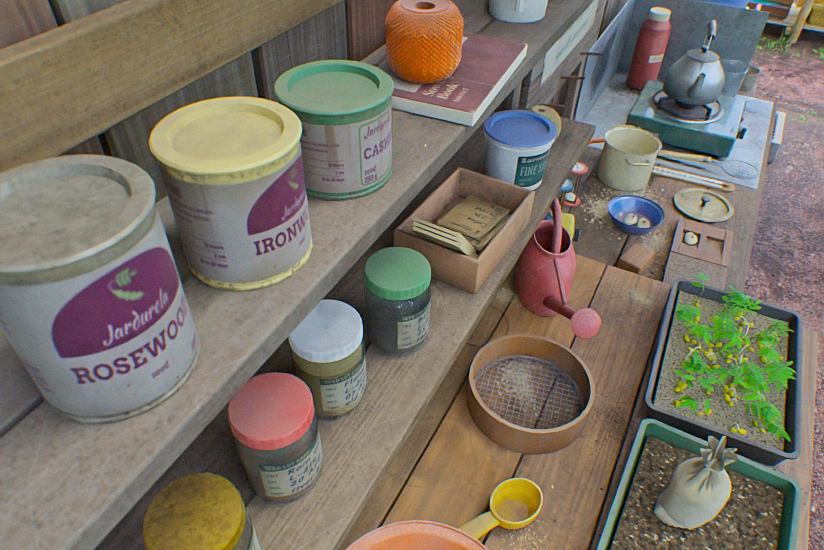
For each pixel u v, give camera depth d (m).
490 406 1.134
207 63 0.506
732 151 2.011
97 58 0.416
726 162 1.960
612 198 1.805
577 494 1.008
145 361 0.353
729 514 0.947
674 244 1.616
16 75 0.372
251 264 0.439
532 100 1.379
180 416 0.373
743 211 1.769
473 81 0.683
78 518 0.325
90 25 0.406
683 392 1.119
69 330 0.315
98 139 0.490
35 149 0.398
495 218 0.970
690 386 1.080
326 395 0.683
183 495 0.520
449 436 1.085
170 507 0.512
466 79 0.686
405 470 1.035
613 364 1.212
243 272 0.442
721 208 1.768
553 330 1.277
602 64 2.113
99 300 0.312
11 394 0.383
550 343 1.169
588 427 1.104
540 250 1.241
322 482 0.658
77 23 0.408
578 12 0.920
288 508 0.636
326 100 0.509
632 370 1.202
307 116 0.489
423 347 0.801
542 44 0.806
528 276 1.273
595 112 2.193
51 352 0.324
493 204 1.007
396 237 0.889
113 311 0.321
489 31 0.834
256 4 0.535
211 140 0.420
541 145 0.994
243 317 0.434
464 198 1.036
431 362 0.783
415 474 1.030
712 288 1.293
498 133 1.024
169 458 0.367
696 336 1.221
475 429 1.097
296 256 0.461
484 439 1.082
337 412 0.712
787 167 3.298
